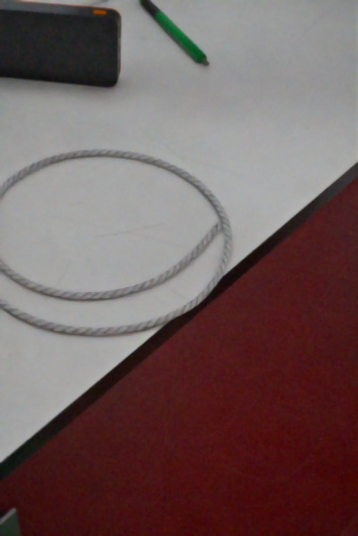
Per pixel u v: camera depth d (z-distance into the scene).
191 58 0.863
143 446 1.449
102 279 0.655
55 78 0.821
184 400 1.516
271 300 1.684
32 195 0.715
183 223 0.700
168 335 0.640
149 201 0.716
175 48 0.874
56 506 1.364
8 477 1.395
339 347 1.611
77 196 0.716
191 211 0.710
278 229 0.702
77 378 0.592
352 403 1.526
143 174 0.739
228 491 1.397
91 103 0.804
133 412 1.494
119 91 0.819
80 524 1.345
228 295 1.688
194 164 0.751
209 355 1.586
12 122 0.780
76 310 0.633
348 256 1.775
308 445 1.463
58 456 1.427
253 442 1.463
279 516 1.369
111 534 1.336
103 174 0.736
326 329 1.640
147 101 0.810
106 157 0.752
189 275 0.662
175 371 1.558
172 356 1.581
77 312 0.632
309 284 1.717
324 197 0.743
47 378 0.591
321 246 1.791
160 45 0.877
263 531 1.350
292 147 0.773
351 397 1.534
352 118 0.807
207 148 0.766
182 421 1.486
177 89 0.825
